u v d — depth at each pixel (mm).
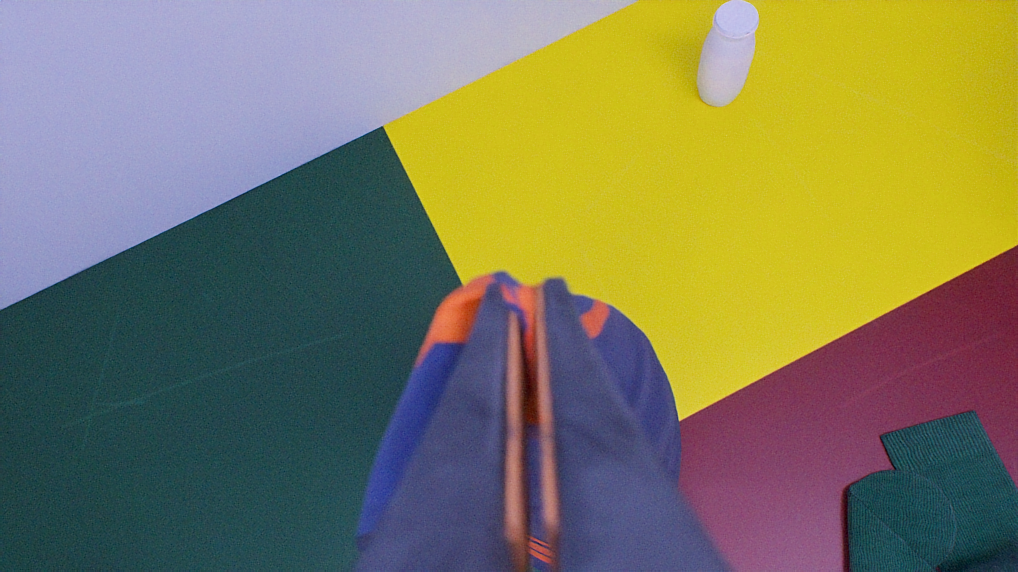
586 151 670
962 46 661
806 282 600
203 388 633
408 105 701
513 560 69
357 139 707
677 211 637
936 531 518
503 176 672
